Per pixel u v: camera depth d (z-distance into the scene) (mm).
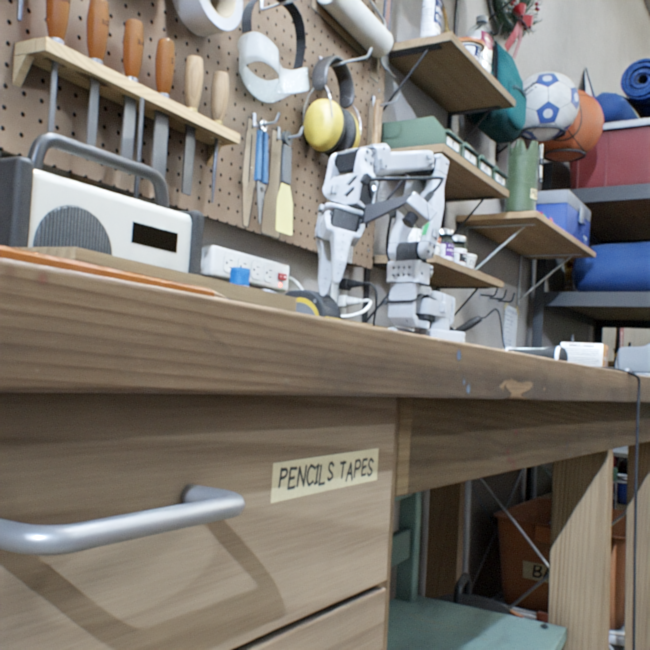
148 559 358
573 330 3563
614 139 2952
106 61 1100
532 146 2262
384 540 563
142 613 356
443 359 572
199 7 1180
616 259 2872
